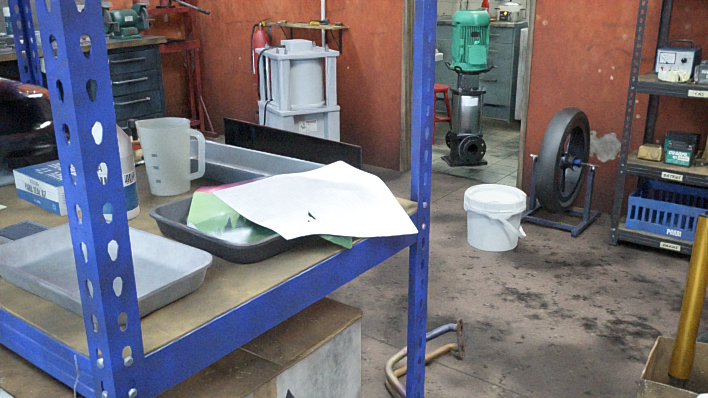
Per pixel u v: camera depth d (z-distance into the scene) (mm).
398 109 4592
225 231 982
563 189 3737
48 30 568
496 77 6092
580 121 3625
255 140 3473
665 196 3680
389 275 3143
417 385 1213
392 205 1076
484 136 5652
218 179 1233
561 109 3563
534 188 3790
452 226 3723
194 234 930
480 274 3146
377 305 2868
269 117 4478
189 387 940
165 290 775
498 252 3384
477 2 6603
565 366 2424
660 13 3455
